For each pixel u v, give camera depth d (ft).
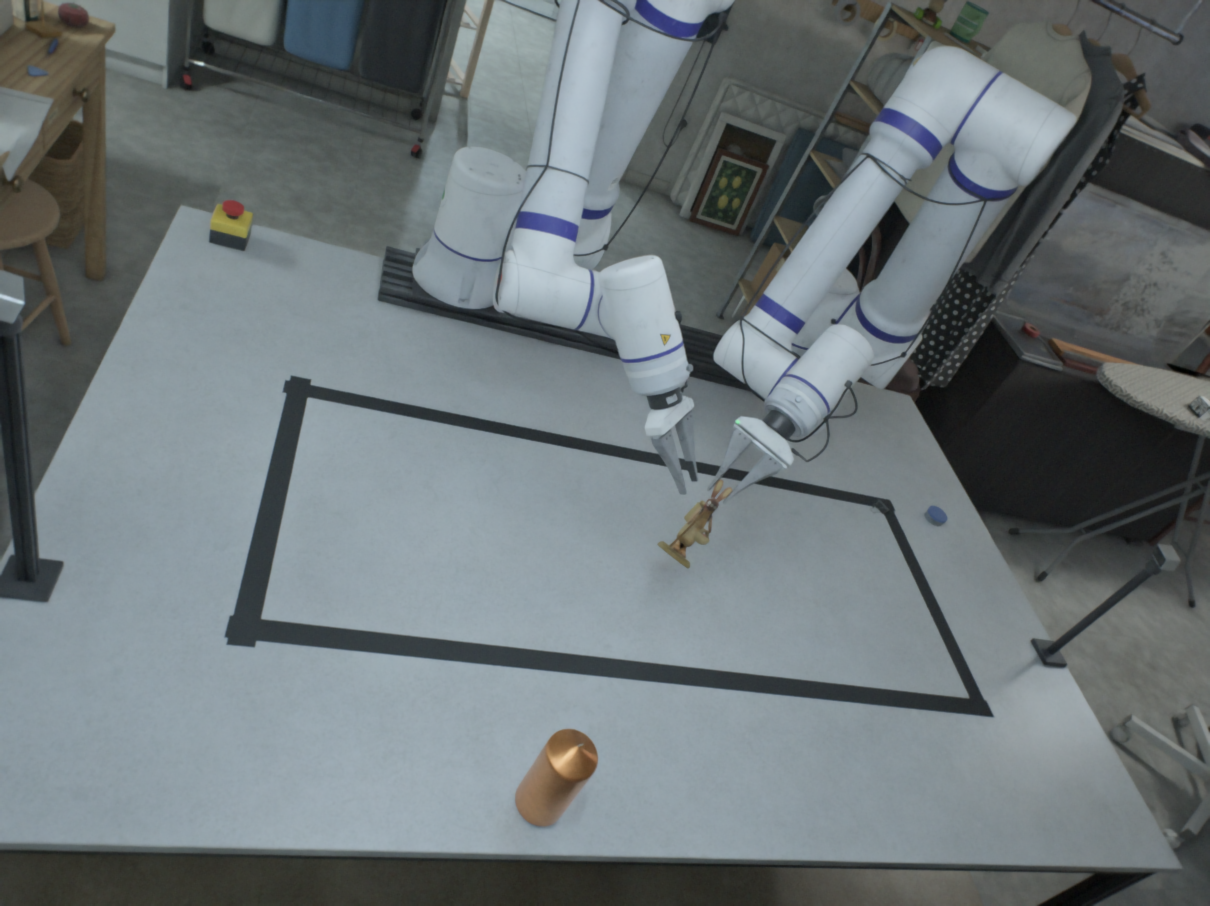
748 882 5.498
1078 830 4.788
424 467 4.874
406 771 3.569
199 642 3.628
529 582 4.560
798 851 4.008
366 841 3.311
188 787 3.208
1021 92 4.606
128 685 3.391
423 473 4.838
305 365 5.105
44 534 3.711
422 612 4.165
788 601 5.237
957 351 9.393
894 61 9.921
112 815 3.048
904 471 6.892
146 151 10.096
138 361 4.626
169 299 5.067
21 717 3.163
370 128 12.717
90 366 7.450
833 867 4.203
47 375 7.204
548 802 3.479
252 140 11.189
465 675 4.005
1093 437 10.601
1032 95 4.605
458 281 5.787
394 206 11.362
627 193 14.630
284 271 5.680
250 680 3.594
